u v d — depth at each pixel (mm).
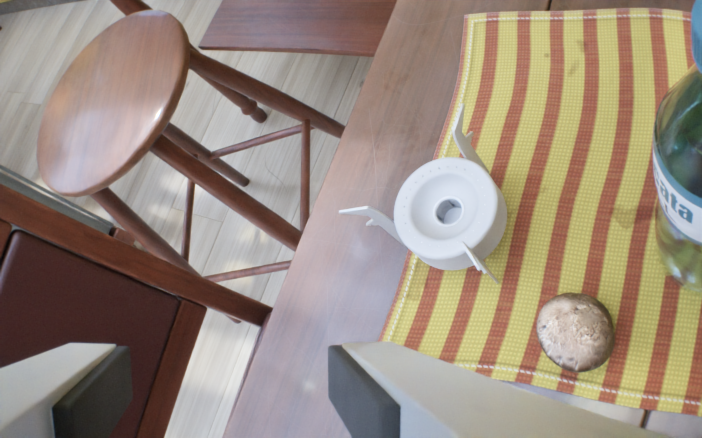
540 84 417
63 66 2265
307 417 410
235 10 1359
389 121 468
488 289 384
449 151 433
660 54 381
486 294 384
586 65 406
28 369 58
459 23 471
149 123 805
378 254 431
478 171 366
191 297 739
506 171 407
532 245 381
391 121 467
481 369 366
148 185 1731
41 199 1242
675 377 309
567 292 359
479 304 383
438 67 465
